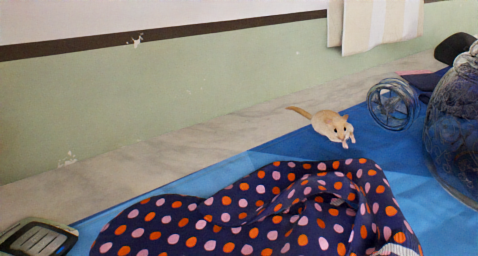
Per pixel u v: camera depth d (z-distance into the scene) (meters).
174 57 0.374
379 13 0.518
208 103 0.409
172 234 0.232
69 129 0.315
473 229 0.244
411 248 0.199
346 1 0.465
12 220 0.246
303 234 0.215
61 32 0.302
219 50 0.410
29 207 0.259
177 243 0.225
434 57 0.682
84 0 0.310
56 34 0.299
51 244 0.217
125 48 0.339
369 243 0.223
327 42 0.504
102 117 0.333
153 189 0.280
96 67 0.324
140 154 0.331
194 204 0.261
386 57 0.656
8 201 0.265
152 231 0.234
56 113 0.307
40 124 0.300
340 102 0.462
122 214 0.250
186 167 0.312
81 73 0.316
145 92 0.358
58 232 0.226
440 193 0.281
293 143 0.355
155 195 0.273
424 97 0.473
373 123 0.402
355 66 0.594
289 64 0.490
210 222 0.243
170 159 0.324
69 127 0.315
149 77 0.358
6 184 0.289
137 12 0.342
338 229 0.228
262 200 0.265
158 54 0.362
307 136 0.369
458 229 0.243
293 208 0.256
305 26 0.501
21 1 0.280
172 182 0.289
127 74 0.343
